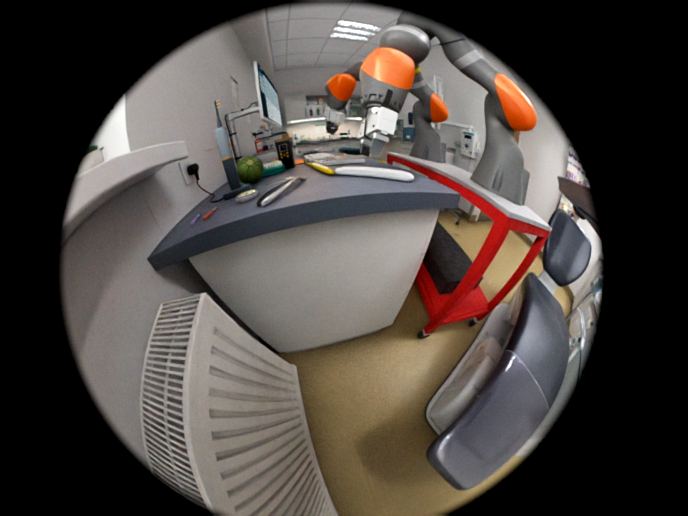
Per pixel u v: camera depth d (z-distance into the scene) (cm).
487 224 160.5
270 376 35.9
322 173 38.2
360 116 229.3
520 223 21.0
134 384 7.0
